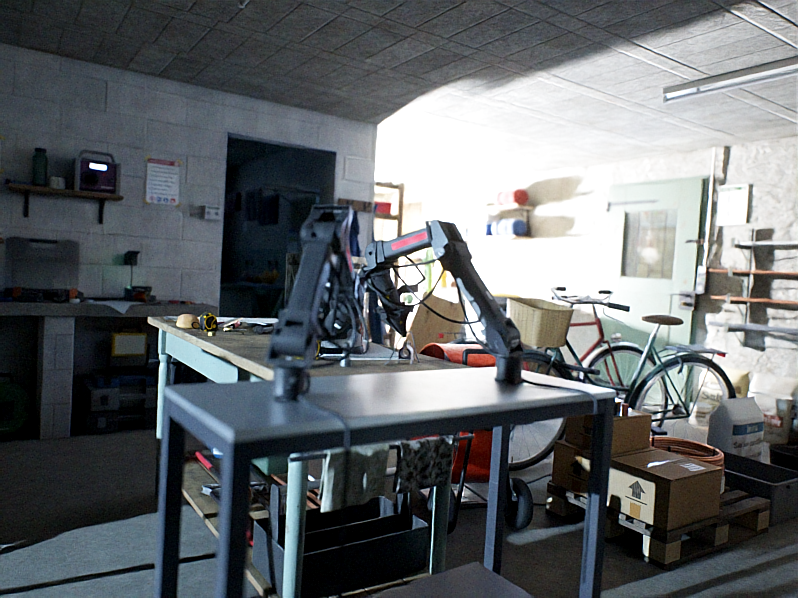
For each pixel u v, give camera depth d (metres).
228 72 3.932
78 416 3.878
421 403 1.144
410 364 1.762
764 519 2.716
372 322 5.355
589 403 1.366
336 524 1.954
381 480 1.585
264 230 6.803
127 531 2.354
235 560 0.890
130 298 3.914
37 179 3.677
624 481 2.474
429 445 1.662
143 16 3.107
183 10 3.002
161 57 3.720
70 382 3.493
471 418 1.154
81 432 3.627
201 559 2.168
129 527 2.390
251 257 7.118
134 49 3.607
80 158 3.794
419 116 4.731
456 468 2.579
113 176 3.857
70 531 2.324
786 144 4.684
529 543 2.467
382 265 1.713
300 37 3.260
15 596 1.865
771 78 3.216
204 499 2.257
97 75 3.927
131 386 3.767
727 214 5.035
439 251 1.545
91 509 2.537
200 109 4.298
